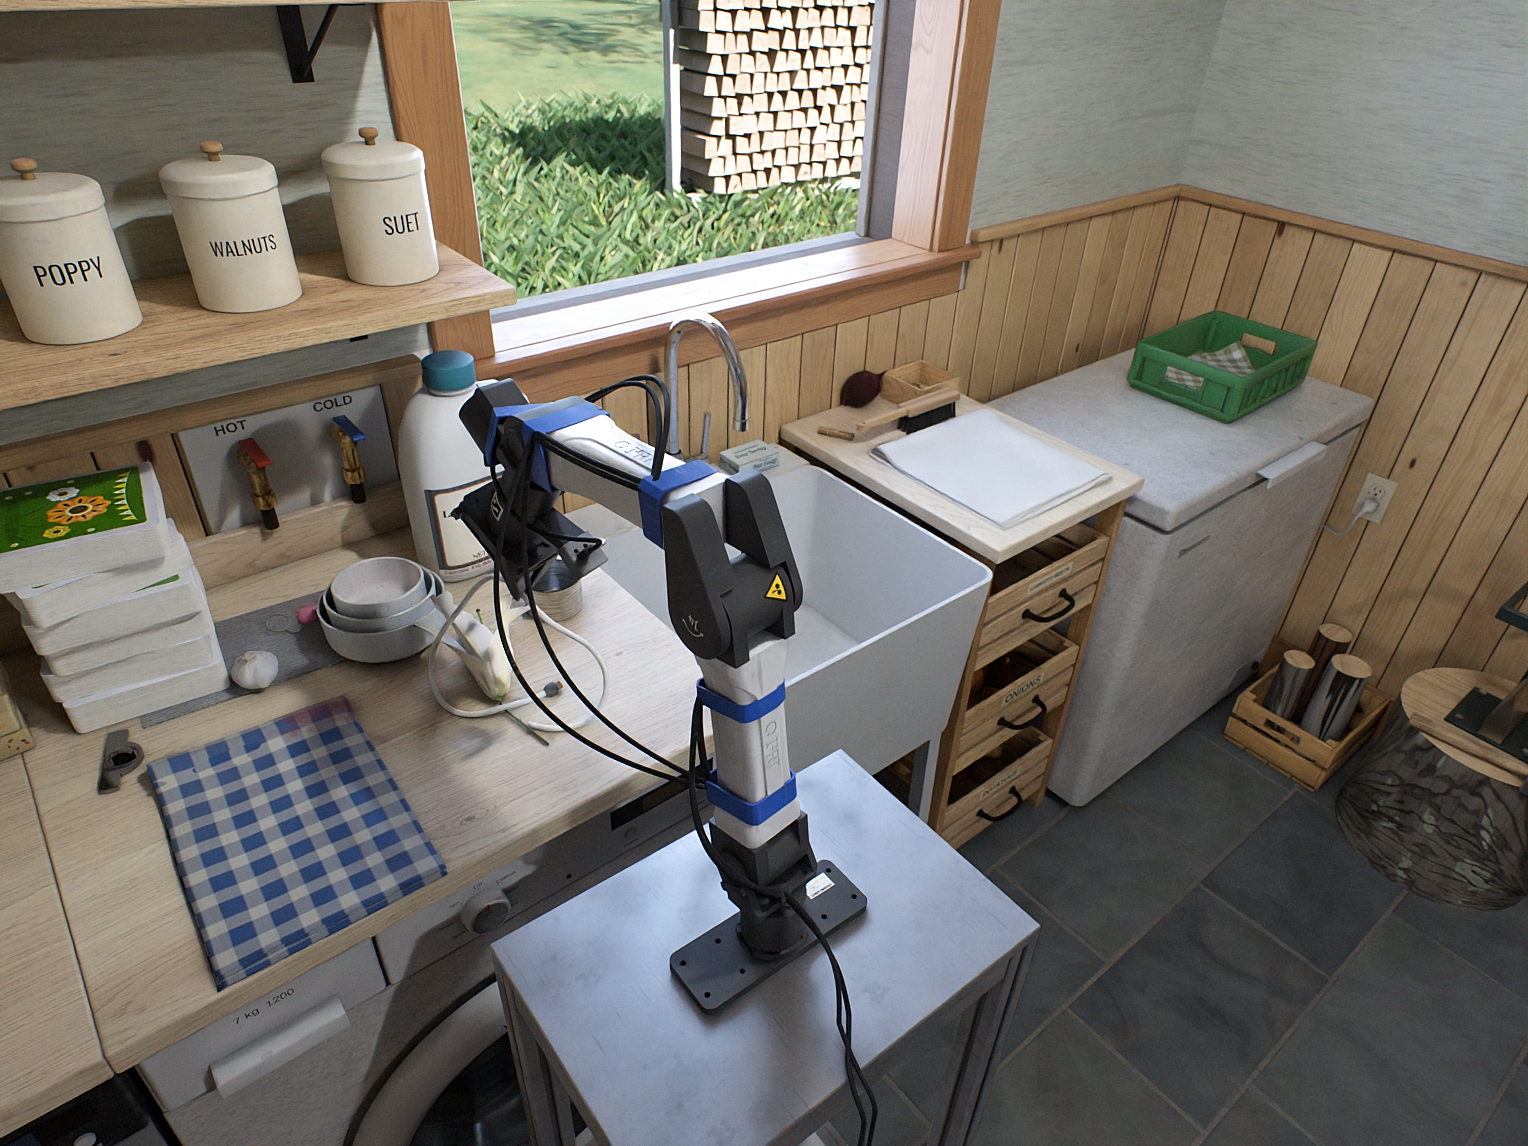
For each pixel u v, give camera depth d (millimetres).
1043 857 2207
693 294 1735
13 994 848
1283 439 2060
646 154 6580
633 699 1188
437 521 1307
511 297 1180
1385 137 2104
